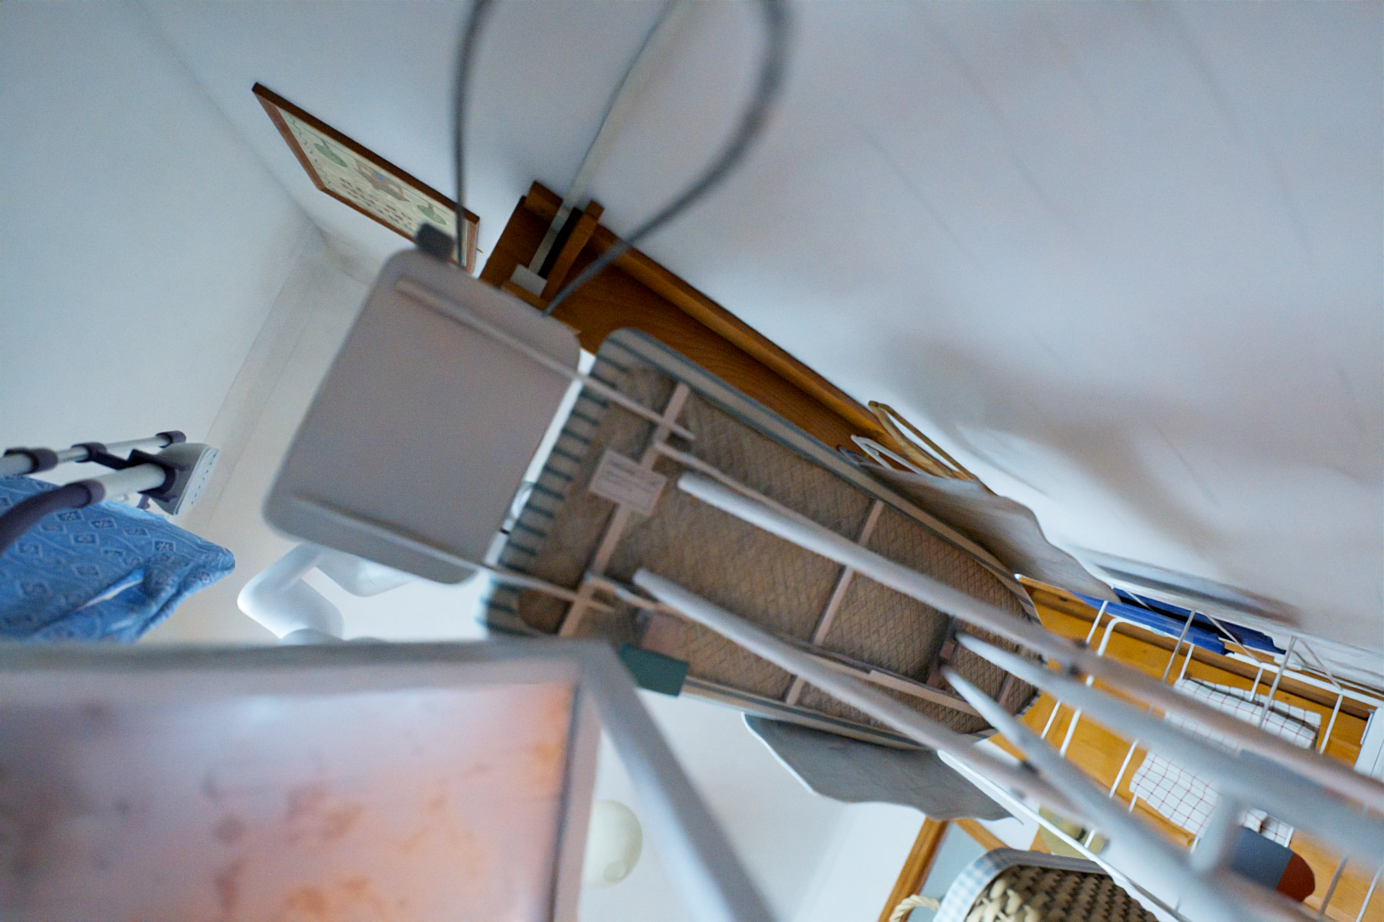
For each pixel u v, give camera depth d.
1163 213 0.344
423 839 0.407
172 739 0.327
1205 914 0.205
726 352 0.968
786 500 0.673
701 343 0.945
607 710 0.361
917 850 2.914
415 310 0.473
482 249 1.160
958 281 0.525
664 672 0.579
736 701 0.678
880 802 0.631
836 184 0.472
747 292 0.776
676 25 0.364
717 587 0.648
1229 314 0.396
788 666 0.501
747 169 0.507
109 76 0.716
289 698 0.354
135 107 0.793
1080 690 0.391
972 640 0.717
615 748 0.338
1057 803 0.414
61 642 0.304
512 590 0.537
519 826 0.441
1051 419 0.716
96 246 0.860
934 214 0.451
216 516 1.802
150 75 0.788
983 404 0.773
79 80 0.671
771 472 0.658
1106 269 0.417
